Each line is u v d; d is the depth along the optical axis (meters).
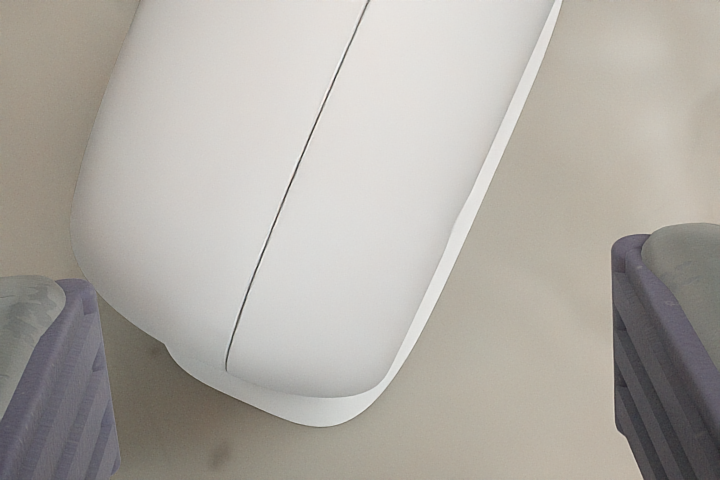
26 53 0.239
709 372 0.097
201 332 0.131
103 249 0.131
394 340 0.133
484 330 0.237
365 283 0.126
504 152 0.238
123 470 0.236
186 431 0.236
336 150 0.120
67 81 0.239
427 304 0.233
